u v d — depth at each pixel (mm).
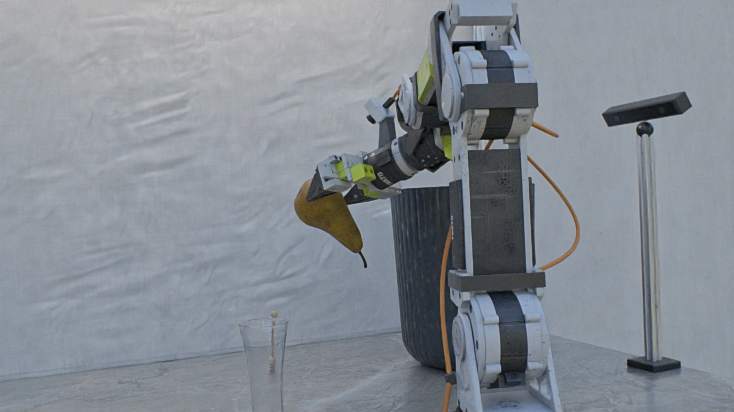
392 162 956
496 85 606
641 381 1037
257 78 1401
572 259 1808
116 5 1293
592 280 1834
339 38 1476
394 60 1530
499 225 640
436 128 924
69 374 1237
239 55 1388
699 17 2004
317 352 1345
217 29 1371
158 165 1323
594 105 1844
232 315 1378
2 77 1214
